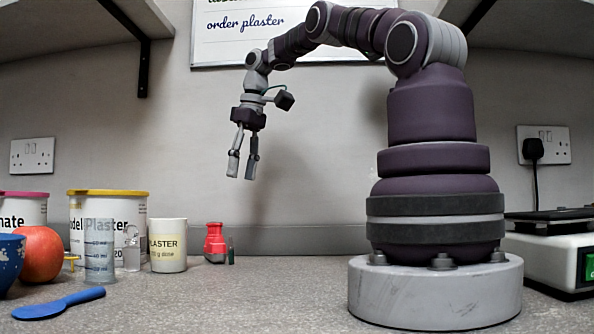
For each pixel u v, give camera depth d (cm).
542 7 59.5
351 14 46.4
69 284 46.4
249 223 82.3
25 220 61.5
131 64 86.7
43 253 43.7
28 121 87.6
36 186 86.1
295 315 36.0
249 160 70.7
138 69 86.5
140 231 66.9
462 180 31.6
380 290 31.6
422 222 31.6
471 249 31.0
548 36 71.3
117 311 35.6
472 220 30.8
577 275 30.9
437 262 30.6
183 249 60.4
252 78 67.2
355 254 79.4
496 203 31.8
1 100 88.8
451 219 30.8
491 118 80.8
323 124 82.9
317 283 51.3
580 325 24.7
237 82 84.8
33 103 87.9
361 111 82.6
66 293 41.3
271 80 84.3
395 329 30.6
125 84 86.4
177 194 83.7
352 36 45.8
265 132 83.5
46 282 46.3
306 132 83.0
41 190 86.0
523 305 33.5
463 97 34.3
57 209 85.3
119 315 34.3
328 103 83.2
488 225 31.1
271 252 80.5
